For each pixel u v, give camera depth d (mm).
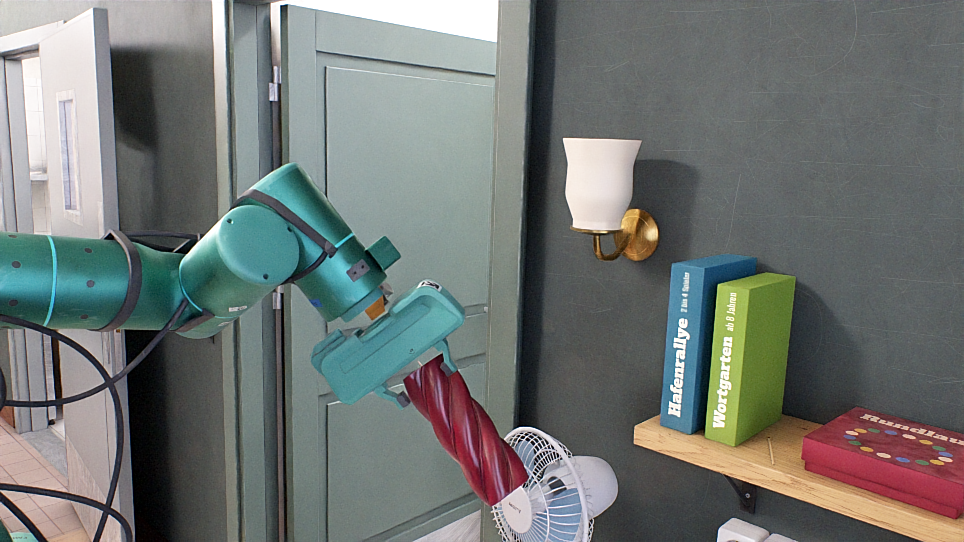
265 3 2138
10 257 758
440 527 2901
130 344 2939
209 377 2492
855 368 1070
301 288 934
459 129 2681
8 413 4276
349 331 2456
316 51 2219
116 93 2784
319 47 2211
